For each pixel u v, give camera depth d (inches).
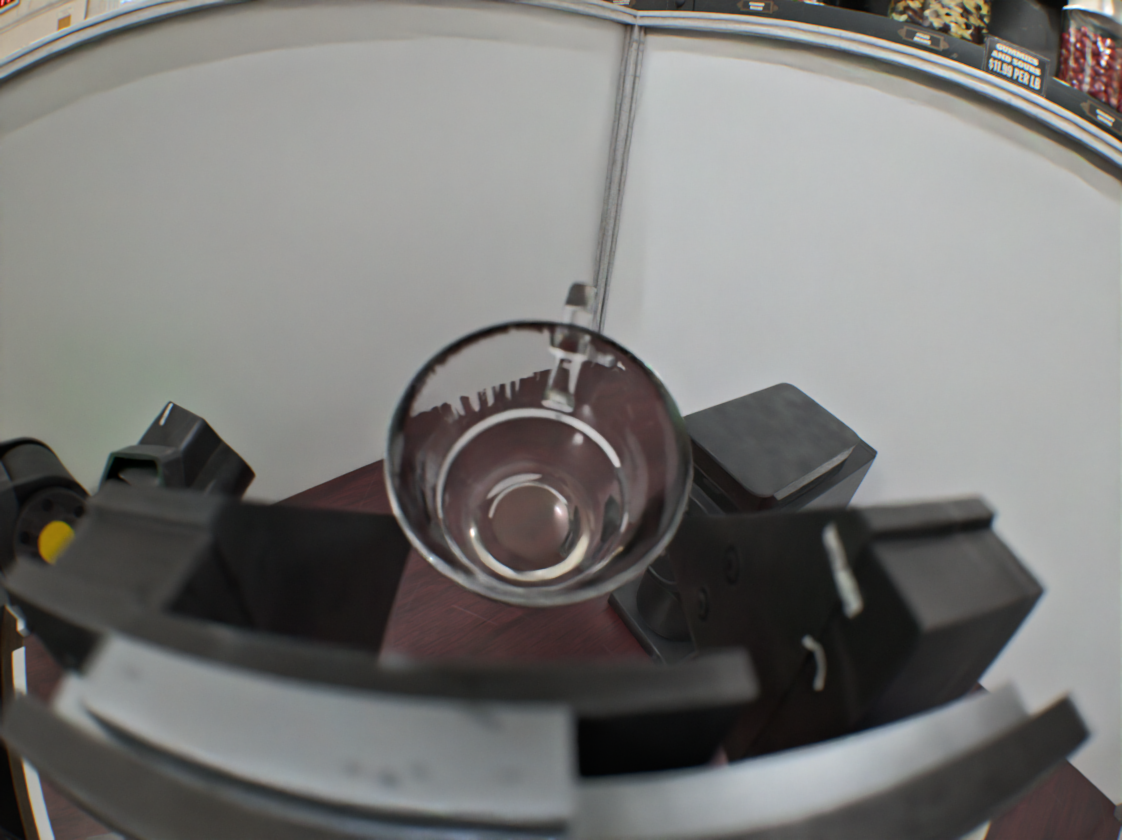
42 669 11.31
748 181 19.67
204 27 9.35
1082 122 7.16
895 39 16.99
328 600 3.08
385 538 4.52
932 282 14.99
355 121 15.46
